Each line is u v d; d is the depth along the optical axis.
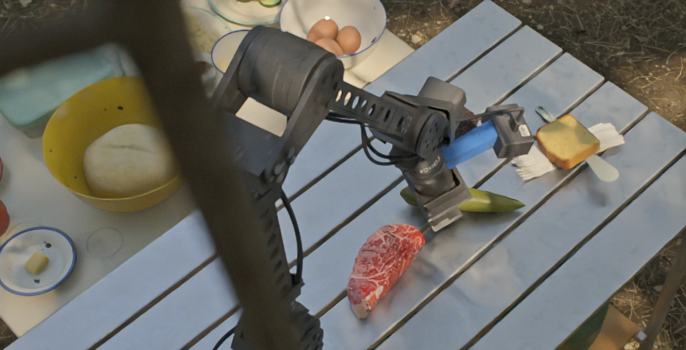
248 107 1.709
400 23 2.883
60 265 1.650
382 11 1.854
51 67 0.098
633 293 2.384
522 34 1.773
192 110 0.106
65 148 1.718
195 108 0.106
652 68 2.767
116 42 0.098
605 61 2.785
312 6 1.907
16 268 1.649
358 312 1.452
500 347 1.441
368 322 1.469
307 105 0.956
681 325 2.328
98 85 1.732
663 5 2.889
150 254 1.542
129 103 1.764
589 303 1.477
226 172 0.117
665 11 2.885
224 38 1.710
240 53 0.976
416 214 1.570
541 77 1.718
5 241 1.660
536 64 1.734
